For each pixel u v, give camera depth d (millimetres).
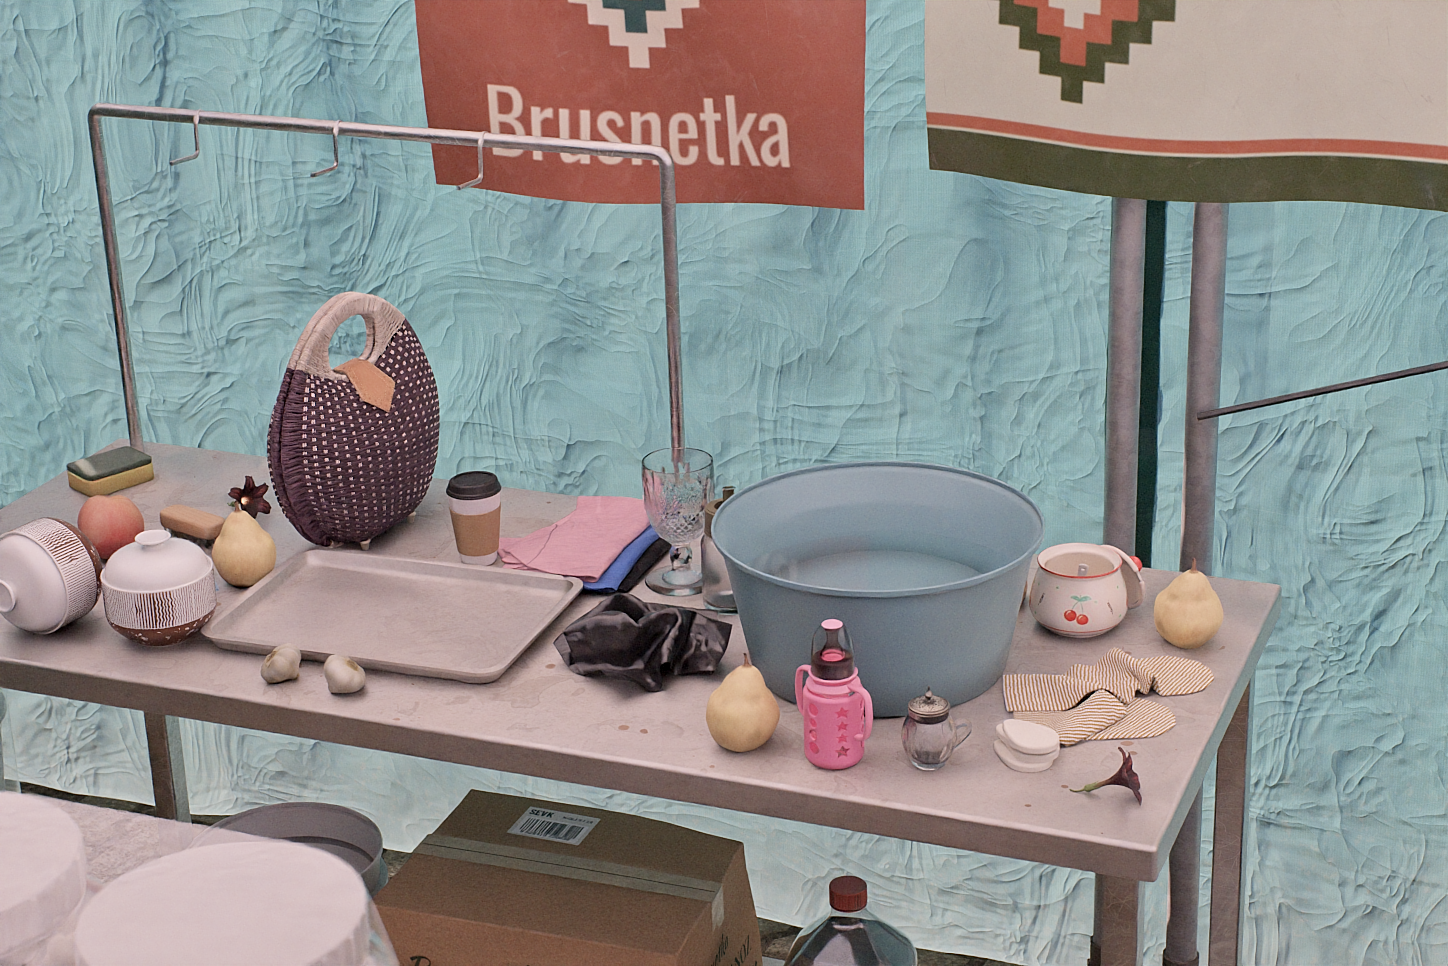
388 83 3547
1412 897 3409
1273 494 3289
